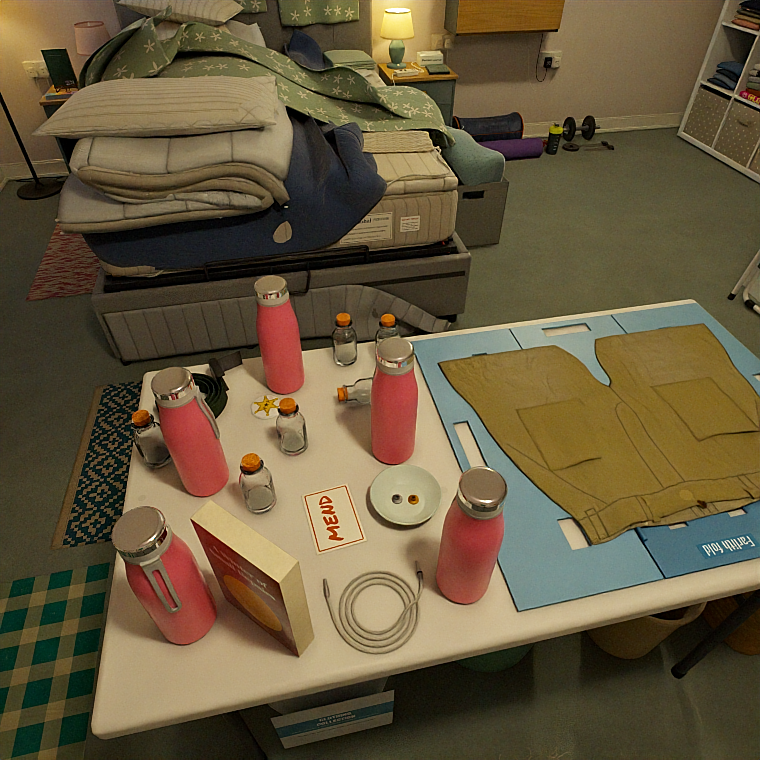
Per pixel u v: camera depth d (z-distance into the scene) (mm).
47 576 1506
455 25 3214
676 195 3289
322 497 825
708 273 2648
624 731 1234
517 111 3867
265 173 1710
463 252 2170
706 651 1199
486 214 2721
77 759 1192
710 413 926
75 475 1760
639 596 713
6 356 2196
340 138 1853
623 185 3392
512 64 3642
